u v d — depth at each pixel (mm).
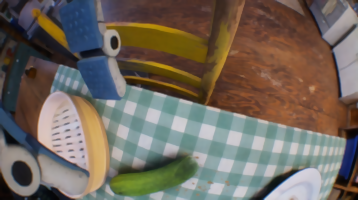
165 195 180
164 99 227
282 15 1070
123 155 210
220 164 184
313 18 996
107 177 201
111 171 204
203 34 1115
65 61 1374
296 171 145
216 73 187
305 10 1053
